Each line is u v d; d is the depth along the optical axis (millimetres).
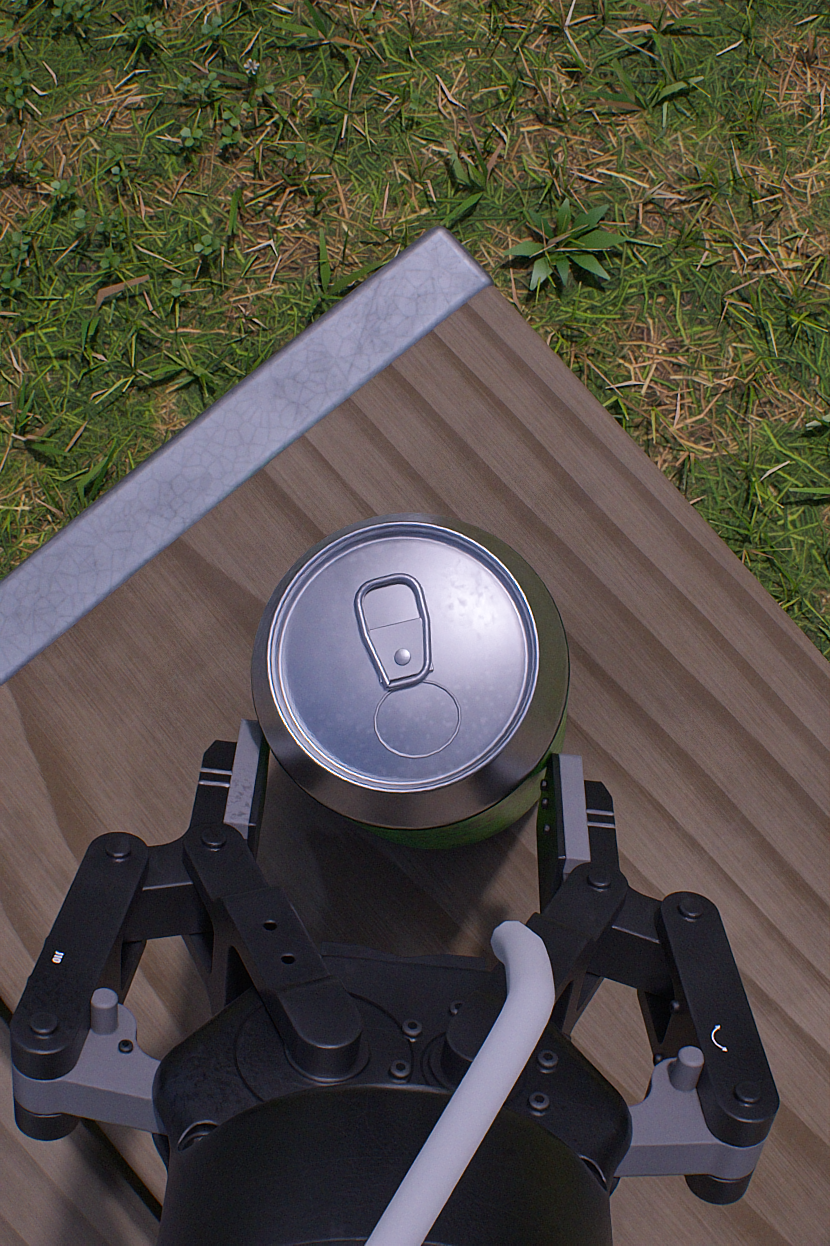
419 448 469
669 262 1249
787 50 1274
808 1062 433
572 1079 299
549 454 466
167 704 461
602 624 457
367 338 474
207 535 468
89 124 1301
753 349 1233
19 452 1256
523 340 472
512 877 446
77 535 470
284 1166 249
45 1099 294
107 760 459
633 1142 297
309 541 466
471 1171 248
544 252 1257
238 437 472
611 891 340
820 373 1227
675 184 1260
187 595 466
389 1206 173
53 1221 438
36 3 1325
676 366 1235
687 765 449
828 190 1252
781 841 443
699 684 452
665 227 1254
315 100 1265
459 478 466
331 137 1285
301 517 467
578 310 1247
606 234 1242
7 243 1287
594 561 460
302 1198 243
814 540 1205
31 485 1251
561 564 460
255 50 1284
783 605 1199
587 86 1279
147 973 448
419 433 469
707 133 1266
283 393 473
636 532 460
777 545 1207
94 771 459
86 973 304
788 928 439
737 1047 308
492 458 467
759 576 1203
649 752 450
